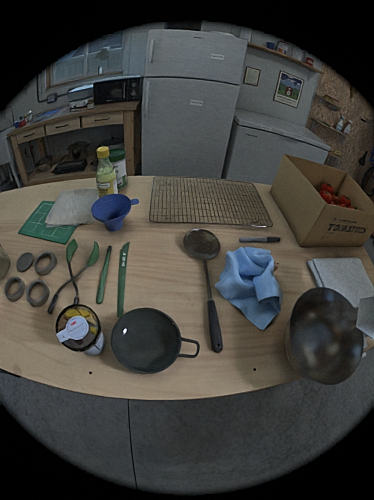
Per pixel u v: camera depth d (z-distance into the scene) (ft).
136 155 7.483
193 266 1.857
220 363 1.373
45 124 4.614
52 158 7.239
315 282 1.881
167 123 4.976
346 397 3.293
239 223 2.174
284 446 2.713
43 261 1.706
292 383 3.685
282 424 3.080
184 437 2.921
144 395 1.181
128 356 1.291
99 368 1.248
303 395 3.484
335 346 1.398
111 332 1.426
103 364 1.271
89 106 4.635
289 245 2.146
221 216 2.291
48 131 4.854
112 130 7.077
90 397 3.173
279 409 3.316
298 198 2.093
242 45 3.019
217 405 3.395
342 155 7.955
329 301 1.494
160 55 3.291
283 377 1.313
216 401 3.448
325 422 2.956
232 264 1.641
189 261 1.885
